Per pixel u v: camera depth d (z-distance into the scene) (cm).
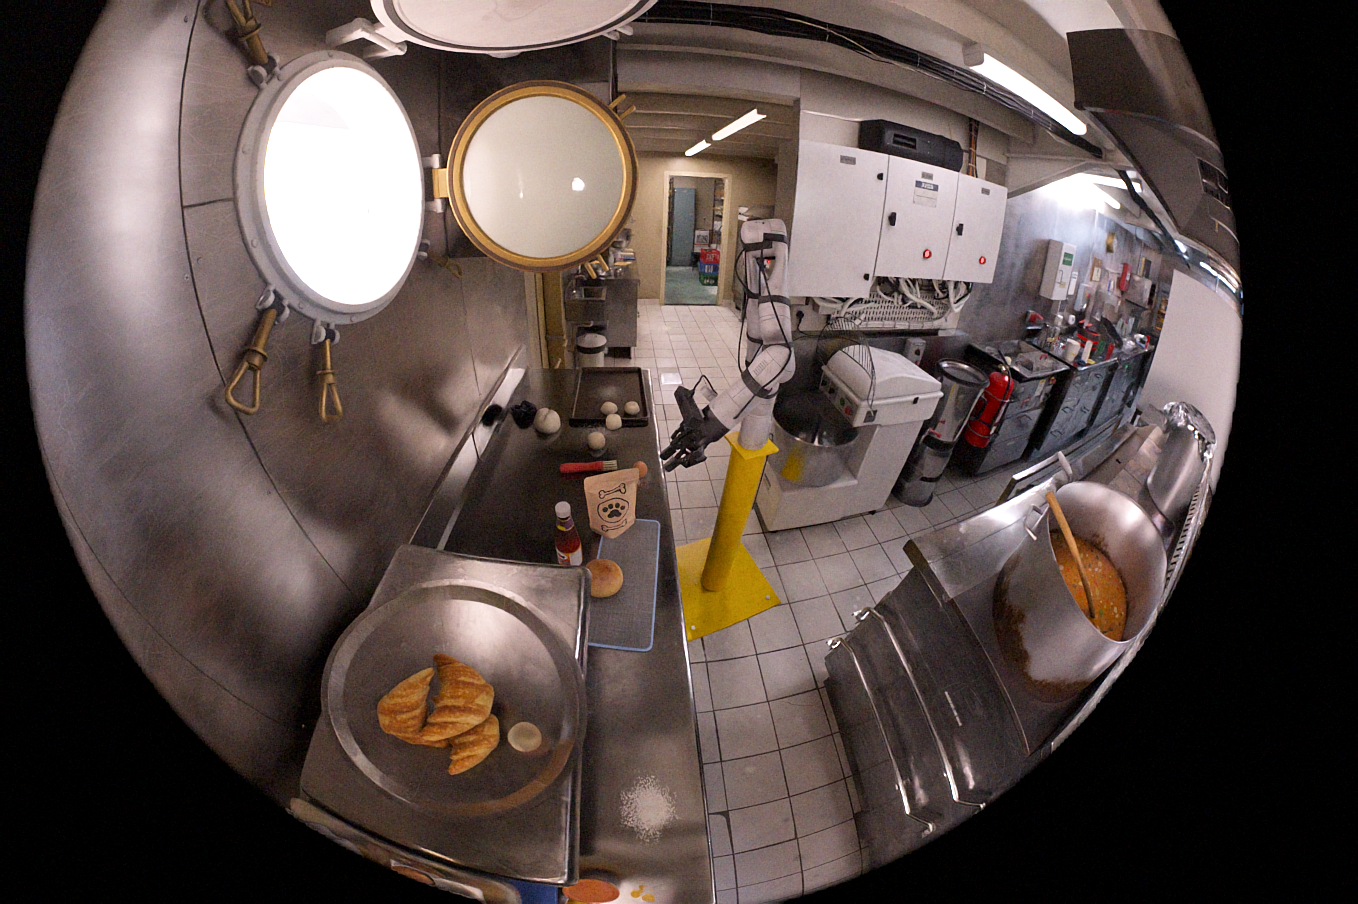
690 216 797.2
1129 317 183.4
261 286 32.5
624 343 363.1
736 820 36.9
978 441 156.5
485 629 39.9
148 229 14.8
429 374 79.3
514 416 127.1
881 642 65.2
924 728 32.7
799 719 73.7
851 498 160.4
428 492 73.5
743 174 481.8
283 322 36.6
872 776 34.0
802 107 144.5
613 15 52.1
